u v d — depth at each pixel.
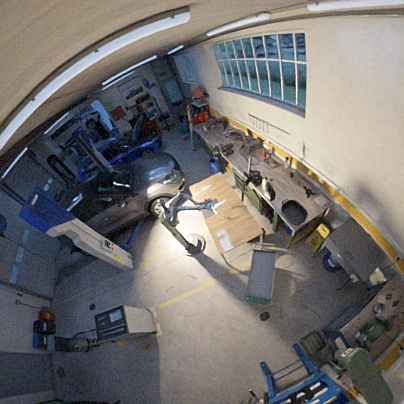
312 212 2.248
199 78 4.359
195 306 2.777
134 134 5.629
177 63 5.332
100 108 10.641
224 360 2.065
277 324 2.181
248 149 3.424
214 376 1.926
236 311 2.523
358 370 0.623
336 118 1.449
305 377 1.500
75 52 0.464
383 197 1.273
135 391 1.927
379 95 0.815
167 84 6.398
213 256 3.280
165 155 4.237
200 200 3.298
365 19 0.487
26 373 1.667
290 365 1.621
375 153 1.173
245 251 2.916
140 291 3.256
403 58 0.451
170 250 3.666
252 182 2.899
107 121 11.626
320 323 1.932
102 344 2.655
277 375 1.673
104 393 1.915
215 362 2.077
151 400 1.786
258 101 2.689
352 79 0.971
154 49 2.019
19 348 1.924
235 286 2.794
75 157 10.557
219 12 0.810
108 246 2.988
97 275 3.845
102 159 4.807
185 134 6.285
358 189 1.623
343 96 1.190
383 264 1.498
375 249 1.521
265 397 1.121
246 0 0.580
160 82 6.237
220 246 2.595
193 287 3.012
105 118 11.380
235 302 2.623
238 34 1.859
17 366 1.596
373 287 1.700
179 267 3.353
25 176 4.679
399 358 0.602
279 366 1.756
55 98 1.122
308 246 2.755
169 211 2.571
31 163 5.214
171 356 2.294
